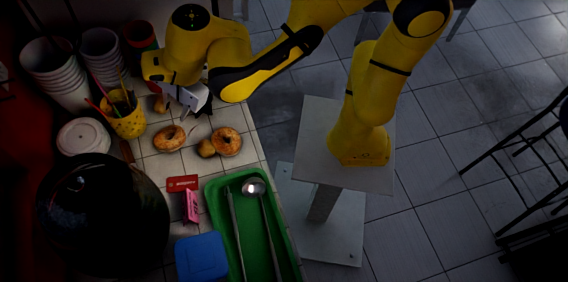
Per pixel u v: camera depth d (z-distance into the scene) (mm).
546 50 2699
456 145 2270
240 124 1251
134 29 1109
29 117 1009
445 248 1978
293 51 748
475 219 2067
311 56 2479
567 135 1512
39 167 989
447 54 2596
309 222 1959
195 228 1084
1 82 809
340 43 2553
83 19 1085
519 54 2658
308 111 1400
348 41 2568
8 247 847
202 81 1214
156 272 1022
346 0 709
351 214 1999
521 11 2862
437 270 1923
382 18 2695
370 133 1238
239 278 1030
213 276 912
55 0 1011
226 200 1126
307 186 2048
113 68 1086
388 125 1404
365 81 979
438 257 1954
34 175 948
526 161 2264
